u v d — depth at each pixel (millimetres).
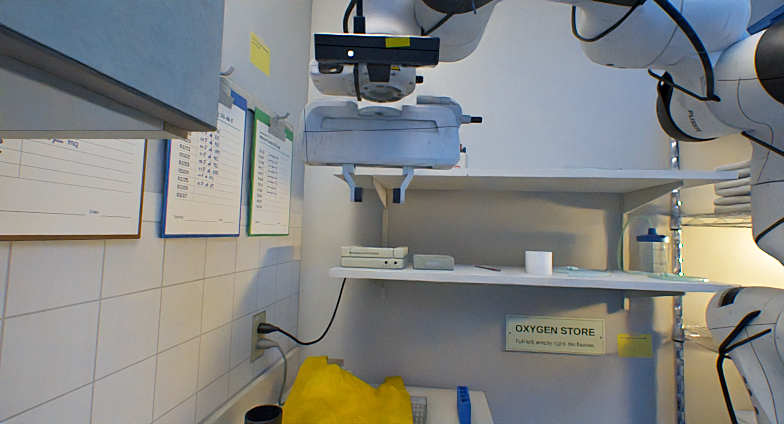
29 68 129
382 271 874
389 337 1158
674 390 1042
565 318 1107
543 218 1137
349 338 1171
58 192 410
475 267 1046
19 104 156
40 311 405
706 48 434
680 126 512
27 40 111
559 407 1094
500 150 1164
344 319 1177
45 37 115
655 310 1086
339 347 1172
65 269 431
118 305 505
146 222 551
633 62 455
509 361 1117
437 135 429
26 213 378
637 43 425
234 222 773
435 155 427
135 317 534
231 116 752
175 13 172
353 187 432
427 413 956
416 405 996
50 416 418
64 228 417
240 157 791
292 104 1109
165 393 598
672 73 484
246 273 848
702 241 1086
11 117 176
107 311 488
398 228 1179
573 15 452
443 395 1065
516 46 1182
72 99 148
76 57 125
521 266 1133
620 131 1132
